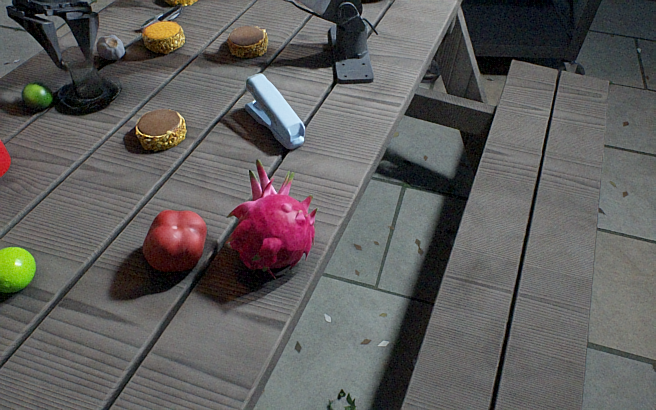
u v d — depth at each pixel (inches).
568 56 83.79
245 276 27.08
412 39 43.22
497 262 42.01
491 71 91.71
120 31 43.05
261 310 25.76
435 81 89.29
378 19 45.75
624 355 55.99
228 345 24.46
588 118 54.87
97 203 30.26
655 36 101.09
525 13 90.50
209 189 31.21
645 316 59.18
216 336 24.76
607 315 59.16
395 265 63.18
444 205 69.98
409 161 75.64
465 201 70.56
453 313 38.77
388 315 58.54
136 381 23.20
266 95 33.33
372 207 69.46
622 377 54.24
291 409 51.25
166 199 30.59
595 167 49.81
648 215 69.57
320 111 36.49
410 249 64.87
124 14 44.93
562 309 39.20
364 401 51.95
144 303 25.88
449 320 38.37
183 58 40.57
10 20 99.75
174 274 27.07
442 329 37.86
